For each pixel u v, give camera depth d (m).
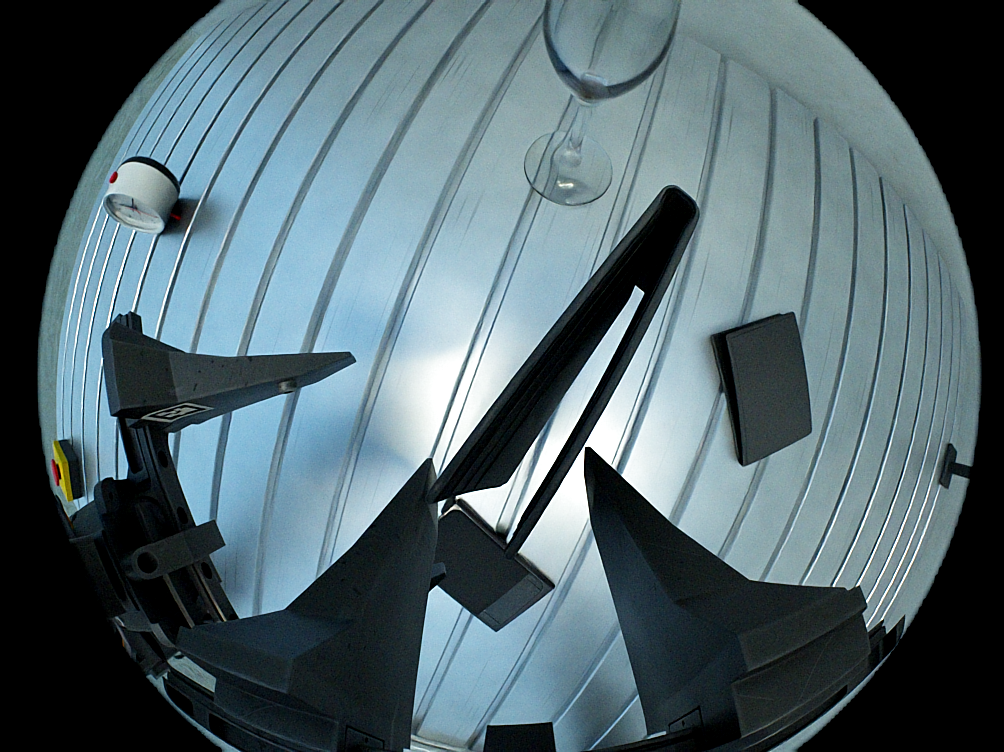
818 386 0.281
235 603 0.290
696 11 0.257
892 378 0.280
